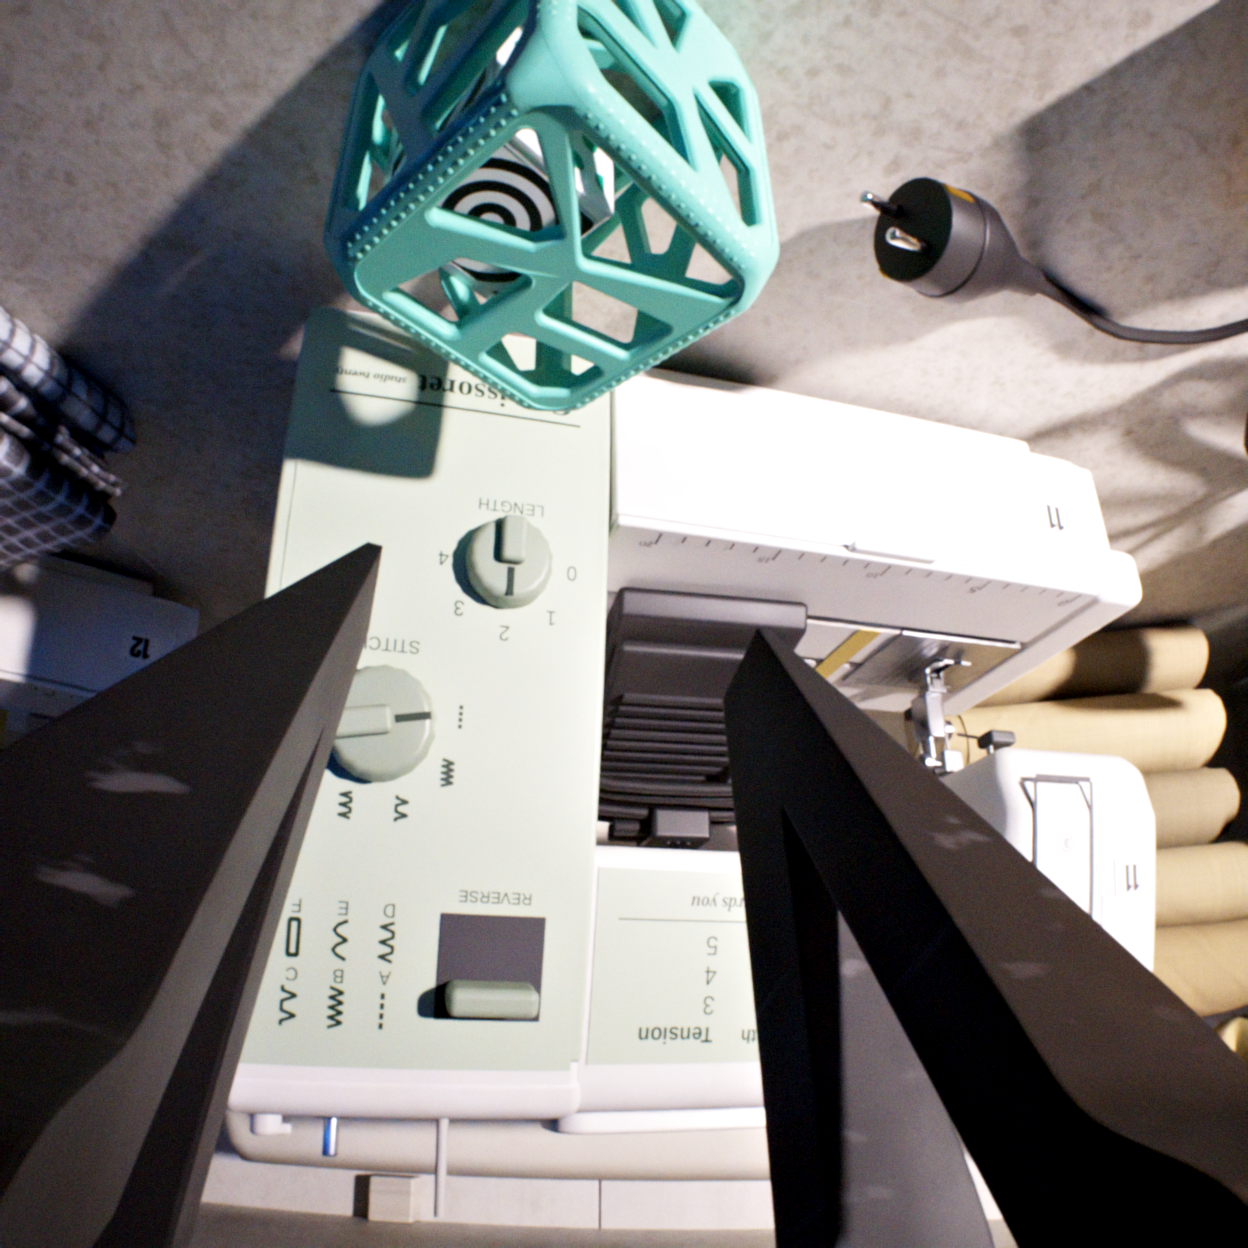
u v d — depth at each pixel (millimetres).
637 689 410
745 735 96
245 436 441
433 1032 300
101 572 544
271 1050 287
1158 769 597
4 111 274
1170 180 298
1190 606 605
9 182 300
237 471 468
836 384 408
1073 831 364
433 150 201
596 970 316
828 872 78
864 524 376
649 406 371
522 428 349
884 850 71
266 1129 308
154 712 57
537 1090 306
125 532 521
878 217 309
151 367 394
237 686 62
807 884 84
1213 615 618
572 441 352
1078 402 414
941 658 459
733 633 394
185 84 272
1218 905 543
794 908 82
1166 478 467
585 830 321
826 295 359
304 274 349
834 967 81
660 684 407
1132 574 407
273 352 388
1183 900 545
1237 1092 52
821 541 368
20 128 281
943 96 277
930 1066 62
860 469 387
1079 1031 55
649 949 321
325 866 298
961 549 385
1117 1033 56
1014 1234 52
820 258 342
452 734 315
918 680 478
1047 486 413
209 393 412
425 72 236
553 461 348
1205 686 743
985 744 454
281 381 406
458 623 323
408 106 222
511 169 233
